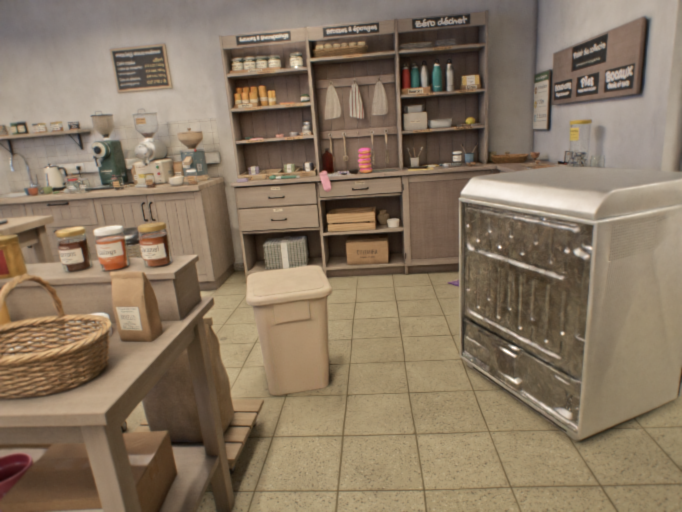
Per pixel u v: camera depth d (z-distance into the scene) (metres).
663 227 1.606
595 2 2.686
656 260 1.632
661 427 1.779
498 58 3.714
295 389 2.220
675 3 1.990
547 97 3.422
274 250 3.909
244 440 1.730
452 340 2.633
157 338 1.124
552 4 3.307
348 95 3.833
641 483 1.520
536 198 1.722
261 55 3.789
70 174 4.203
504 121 3.843
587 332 1.582
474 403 2.028
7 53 3.944
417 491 1.563
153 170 3.821
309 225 3.772
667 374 1.821
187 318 1.238
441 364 2.379
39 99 4.035
